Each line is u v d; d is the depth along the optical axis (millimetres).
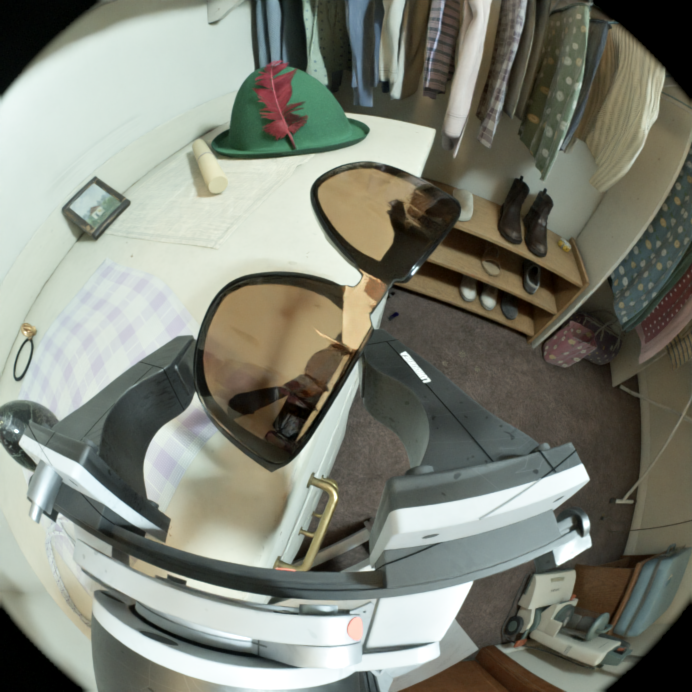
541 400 1039
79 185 194
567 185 690
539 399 1042
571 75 162
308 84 239
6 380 135
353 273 195
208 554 108
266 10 196
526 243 805
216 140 327
